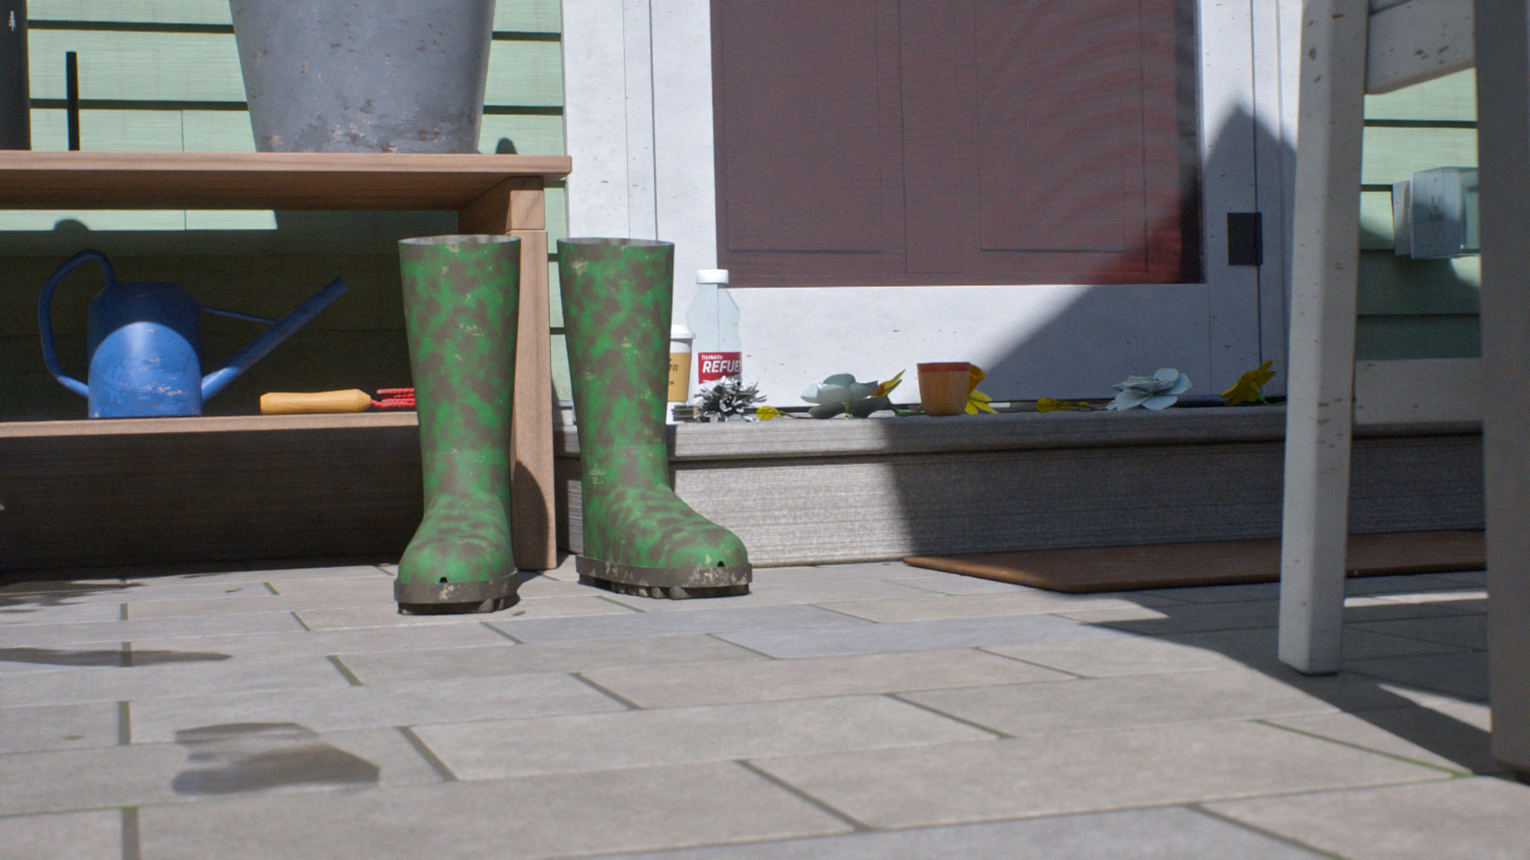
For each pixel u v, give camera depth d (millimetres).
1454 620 1649
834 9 3045
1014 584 2091
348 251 2832
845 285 3051
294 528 2820
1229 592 1938
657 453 2179
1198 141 3221
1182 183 3208
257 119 2508
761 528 2392
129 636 1811
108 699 1395
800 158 3173
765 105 3015
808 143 3177
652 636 1691
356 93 2441
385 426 2451
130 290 2464
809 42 3031
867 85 3057
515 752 1128
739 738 1156
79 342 2744
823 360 3027
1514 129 938
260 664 1575
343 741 1181
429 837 903
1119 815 912
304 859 865
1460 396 1339
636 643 1644
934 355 3076
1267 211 3232
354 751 1144
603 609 1941
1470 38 1185
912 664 1465
